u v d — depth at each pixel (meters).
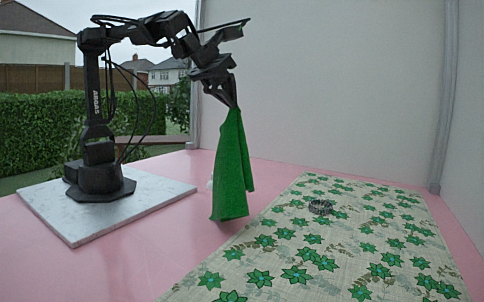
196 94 1.287
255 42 1.119
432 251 0.445
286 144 1.141
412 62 0.817
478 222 0.453
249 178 0.537
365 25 0.875
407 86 0.846
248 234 0.532
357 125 0.973
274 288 0.368
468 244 0.455
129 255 0.424
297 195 0.767
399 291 0.341
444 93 0.750
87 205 0.568
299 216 0.625
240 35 0.481
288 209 0.665
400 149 0.902
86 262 0.383
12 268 0.321
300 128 1.096
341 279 0.385
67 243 0.419
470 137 0.573
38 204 0.534
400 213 0.639
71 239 0.418
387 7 0.816
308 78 1.036
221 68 0.420
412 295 0.328
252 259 0.444
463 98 0.643
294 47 1.038
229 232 0.538
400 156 0.906
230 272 0.404
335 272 0.405
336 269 0.413
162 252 0.446
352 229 0.558
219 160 0.544
